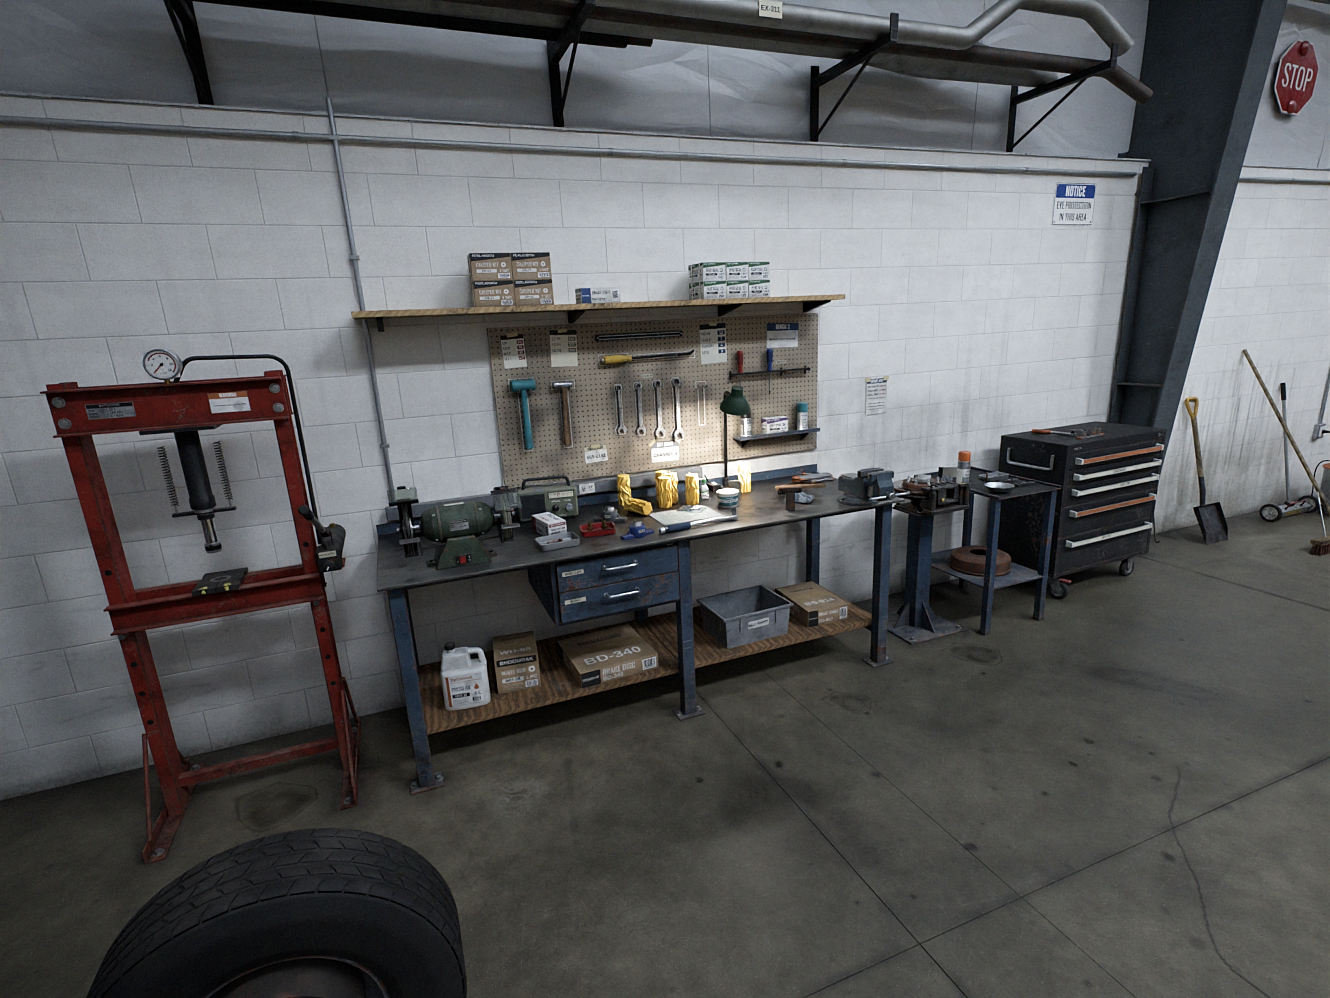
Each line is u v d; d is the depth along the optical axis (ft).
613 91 10.655
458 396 10.348
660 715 10.505
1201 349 16.620
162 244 8.601
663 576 9.680
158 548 9.330
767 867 7.507
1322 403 19.044
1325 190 16.989
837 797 8.540
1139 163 14.483
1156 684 10.723
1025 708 10.241
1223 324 16.713
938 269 13.161
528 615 11.590
